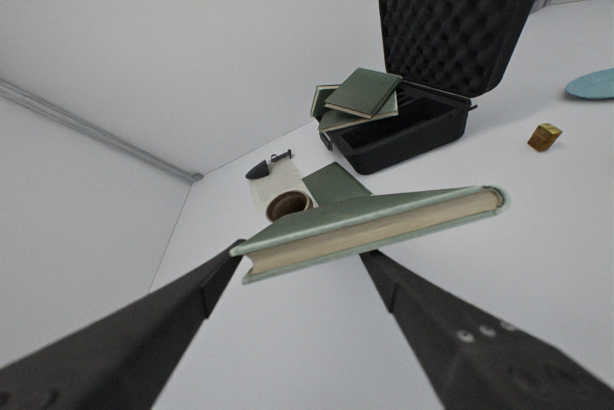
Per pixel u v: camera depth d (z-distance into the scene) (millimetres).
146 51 562
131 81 614
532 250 262
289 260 82
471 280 269
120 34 523
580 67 425
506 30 258
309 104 800
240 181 778
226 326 386
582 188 283
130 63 577
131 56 565
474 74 345
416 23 399
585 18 523
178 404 329
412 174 432
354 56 684
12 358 342
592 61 422
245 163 874
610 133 314
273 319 354
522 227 284
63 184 552
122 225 614
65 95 610
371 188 457
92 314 450
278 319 350
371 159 432
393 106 445
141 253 611
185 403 325
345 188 468
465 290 265
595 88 373
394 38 483
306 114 835
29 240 438
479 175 364
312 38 616
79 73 573
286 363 300
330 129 526
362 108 443
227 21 544
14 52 511
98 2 471
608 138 311
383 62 721
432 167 421
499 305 242
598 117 339
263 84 700
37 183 507
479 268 274
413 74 486
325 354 286
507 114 427
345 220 83
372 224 85
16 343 353
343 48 657
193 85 658
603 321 202
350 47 658
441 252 308
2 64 525
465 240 304
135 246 609
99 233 553
